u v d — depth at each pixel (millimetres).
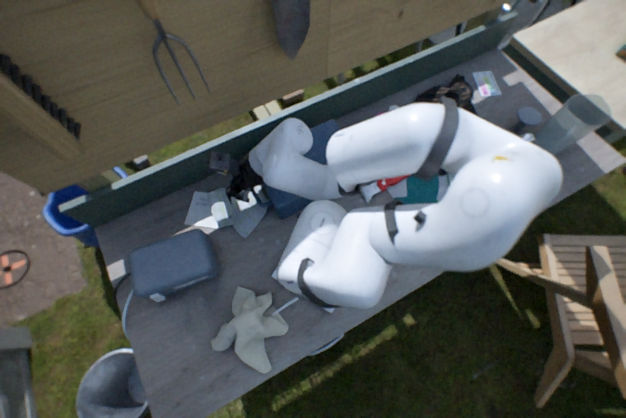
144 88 584
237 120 2075
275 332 712
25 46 449
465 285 1663
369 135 380
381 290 411
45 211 1411
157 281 692
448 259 325
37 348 1525
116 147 664
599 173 924
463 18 898
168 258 712
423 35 869
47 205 1423
